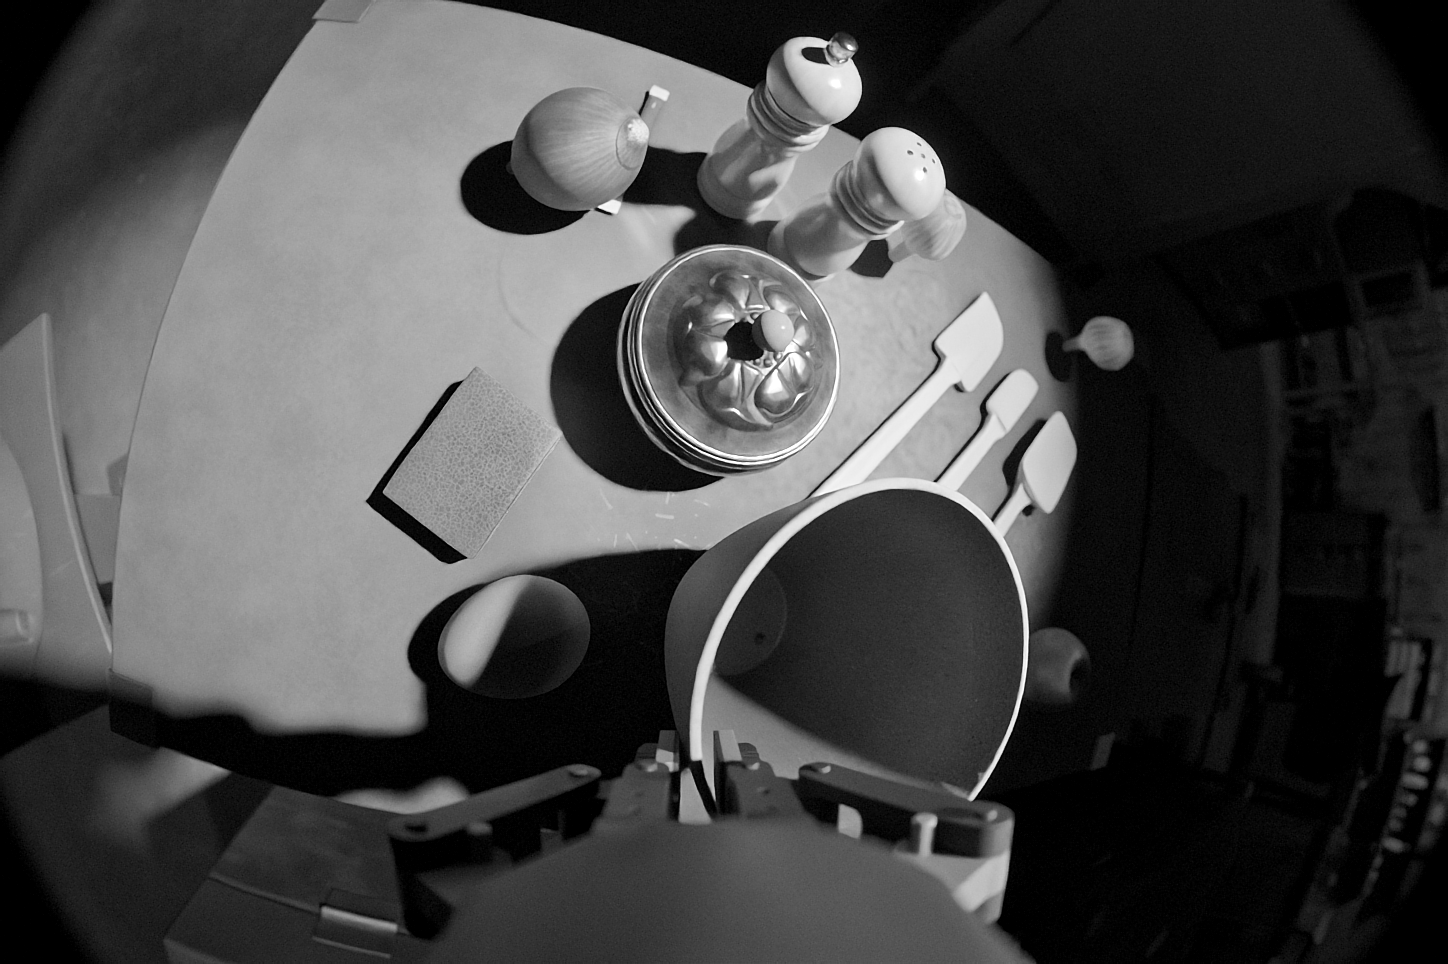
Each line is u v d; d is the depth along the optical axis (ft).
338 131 0.757
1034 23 2.587
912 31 4.186
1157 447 2.280
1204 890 2.317
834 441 1.139
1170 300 5.980
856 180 0.785
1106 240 3.702
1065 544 1.455
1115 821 2.411
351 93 0.761
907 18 4.184
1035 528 1.395
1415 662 4.927
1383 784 4.899
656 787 0.341
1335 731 3.552
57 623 0.644
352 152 0.773
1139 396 1.705
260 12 1.981
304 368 0.754
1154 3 1.862
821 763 0.417
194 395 0.663
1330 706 3.723
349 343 0.787
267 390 0.725
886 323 1.208
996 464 1.334
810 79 0.670
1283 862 5.868
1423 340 5.481
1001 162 3.972
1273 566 8.320
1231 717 3.661
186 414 0.656
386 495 0.747
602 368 0.960
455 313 0.861
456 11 0.835
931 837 0.291
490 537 0.877
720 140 0.915
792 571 1.011
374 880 1.199
